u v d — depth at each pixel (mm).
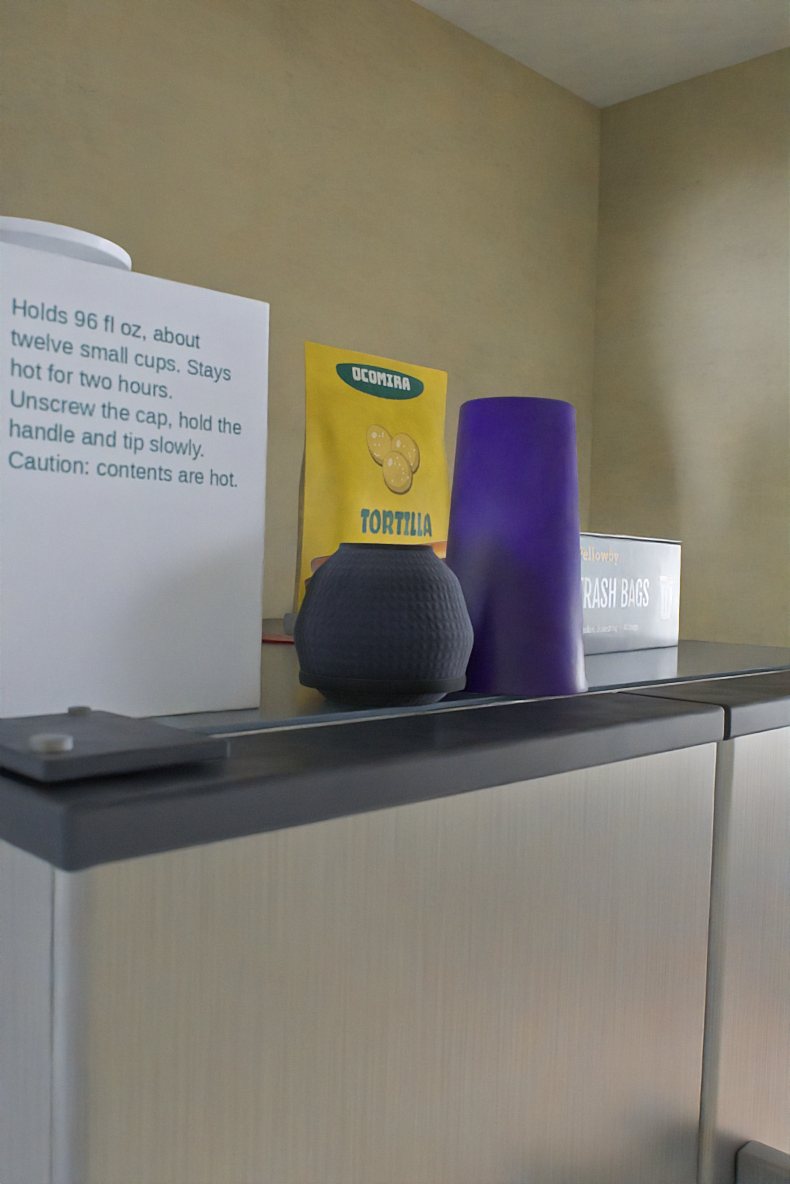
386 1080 413
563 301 1923
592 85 1893
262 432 522
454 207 1707
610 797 518
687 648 1032
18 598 439
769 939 652
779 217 1733
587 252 1972
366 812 400
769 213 1746
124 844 325
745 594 1775
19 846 333
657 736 546
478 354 1761
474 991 450
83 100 1239
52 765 330
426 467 1207
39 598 445
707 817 589
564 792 491
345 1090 397
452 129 1697
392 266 1612
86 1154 321
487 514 620
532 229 1852
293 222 1472
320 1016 387
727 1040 618
